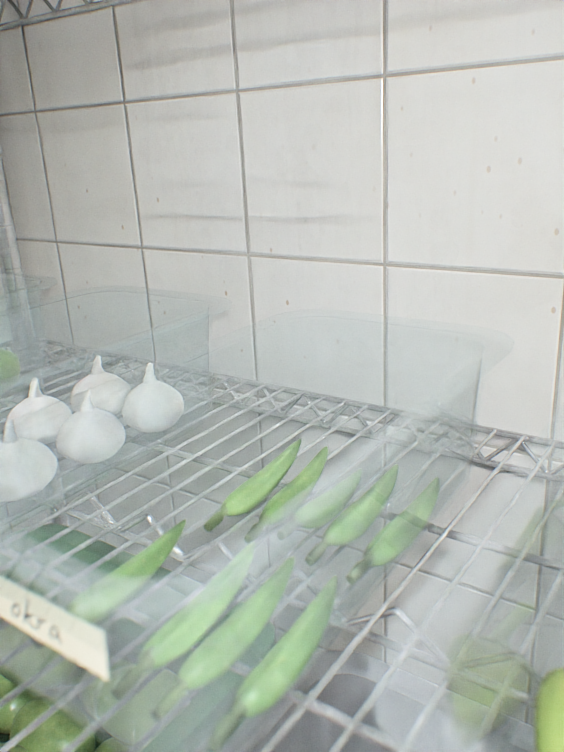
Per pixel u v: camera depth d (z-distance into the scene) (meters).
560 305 0.519
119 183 0.752
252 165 0.642
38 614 0.248
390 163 0.563
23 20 0.694
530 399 0.555
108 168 0.755
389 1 0.523
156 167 0.713
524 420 0.564
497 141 0.509
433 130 0.534
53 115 0.780
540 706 0.249
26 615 0.254
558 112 0.479
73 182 0.795
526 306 0.534
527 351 0.544
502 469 0.589
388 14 0.526
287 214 0.637
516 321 0.542
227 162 0.658
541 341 0.535
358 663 0.616
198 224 0.704
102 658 0.230
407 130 0.546
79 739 0.274
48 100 0.777
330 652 0.631
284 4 0.574
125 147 0.730
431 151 0.540
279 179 0.630
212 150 0.664
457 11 0.497
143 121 0.704
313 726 0.607
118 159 0.742
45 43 0.752
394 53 0.533
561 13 0.460
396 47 0.531
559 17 0.461
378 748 0.613
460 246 0.550
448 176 0.538
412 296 0.588
